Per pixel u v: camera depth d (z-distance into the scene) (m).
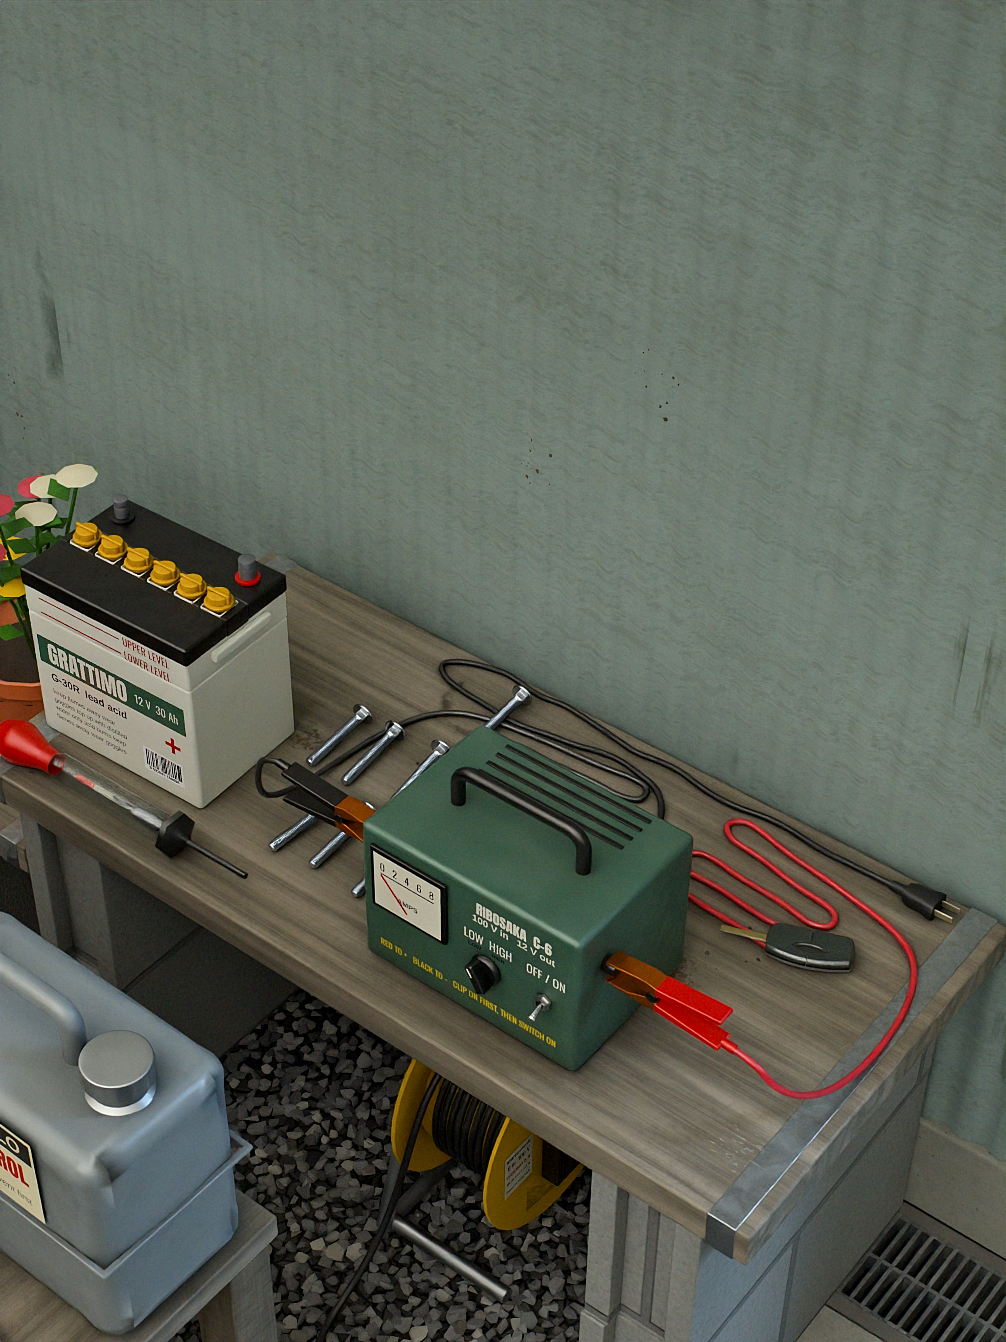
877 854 1.952
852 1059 1.761
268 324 2.098
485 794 1.767
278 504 2.236
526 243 1.839
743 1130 1.709
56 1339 1.515
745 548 1.863
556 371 1.893
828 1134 1.707
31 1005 1.494
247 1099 2.259
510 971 1.718
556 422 1.925
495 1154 1.956
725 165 1.668
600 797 1.764
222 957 2.212
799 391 1.738
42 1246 1.494
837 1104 1.727
